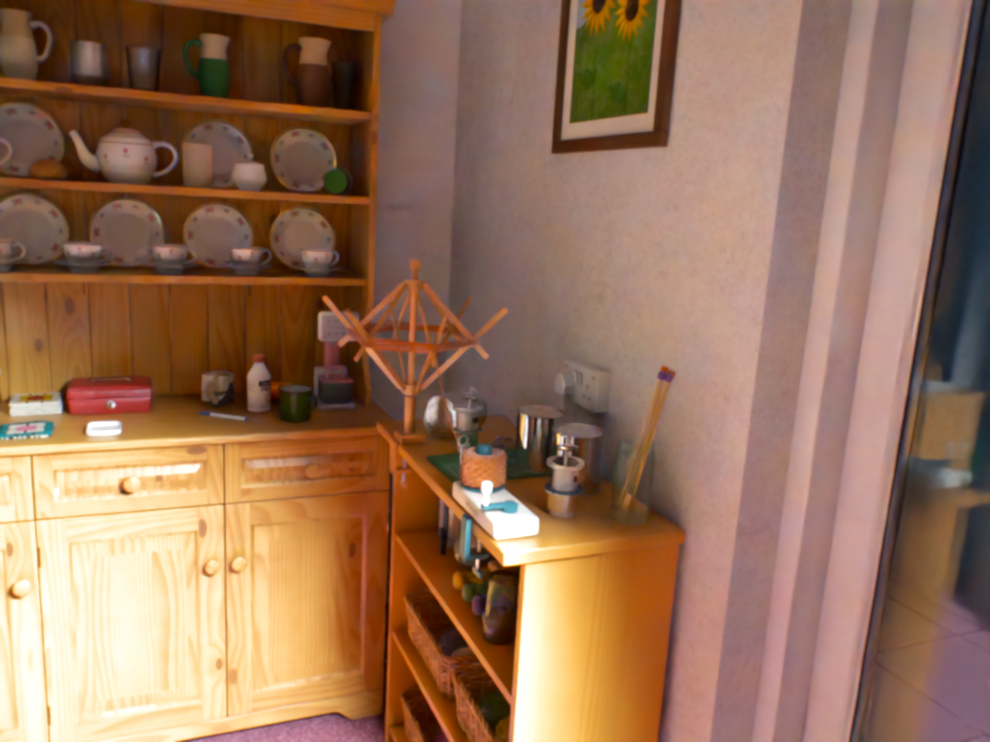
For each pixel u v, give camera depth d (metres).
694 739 1.460
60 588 1.916
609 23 1.636
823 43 1.200
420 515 2.086
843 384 1.292
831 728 1.365
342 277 2.232
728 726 1.429
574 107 1.779
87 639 1.969
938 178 1.164
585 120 1.737
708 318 1.389
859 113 1.194
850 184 1.214
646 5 1.515
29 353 2.150
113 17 2.061
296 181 2.287
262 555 2.091
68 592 1.925
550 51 1.899
